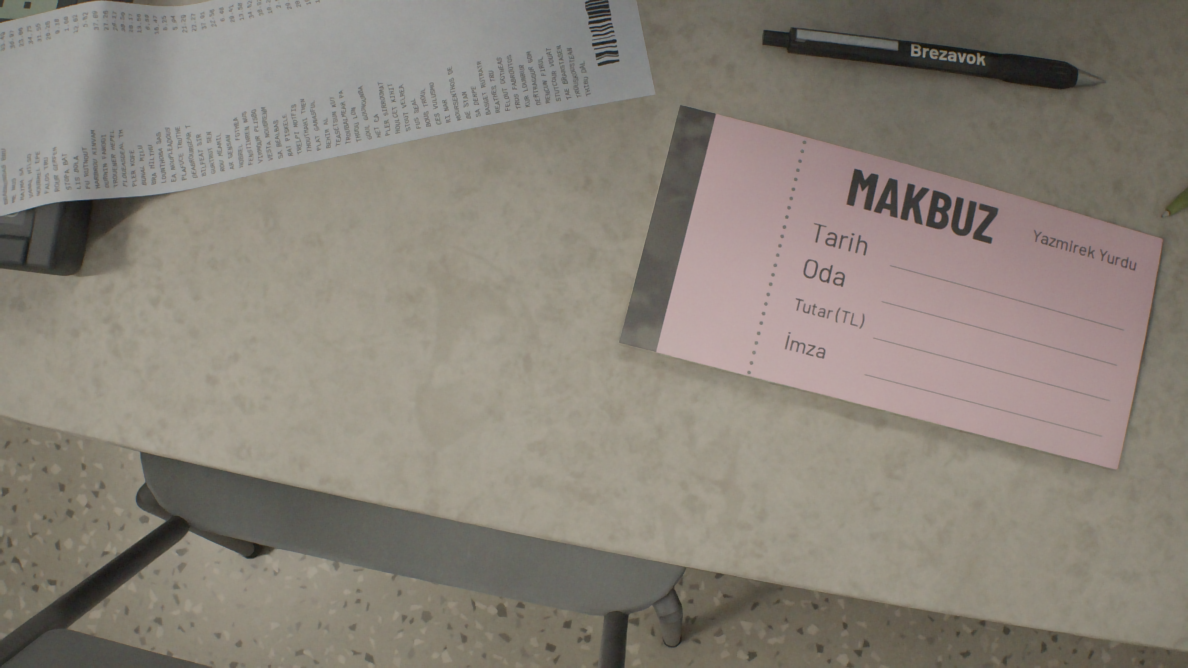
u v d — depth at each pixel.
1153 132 0.421
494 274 0.417
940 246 0.410
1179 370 0.415
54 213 0.386
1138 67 0.423
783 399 0.414
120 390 0.414
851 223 0.410
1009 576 0.410
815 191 0.411
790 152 0.412
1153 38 0.424
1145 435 0.413
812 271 0.409
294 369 0.415
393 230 0.418
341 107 0.421
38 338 0.416
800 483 0.412
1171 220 0.419
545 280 0.417
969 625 1.149
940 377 0.407
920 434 0.413
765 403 0.414
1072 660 1.146
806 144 0.412
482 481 0.412
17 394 0.414
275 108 0.421
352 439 0.413
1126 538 0.411
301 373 0.415
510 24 0.423
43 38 0.390
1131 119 0.421
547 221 0.418
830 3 0.424
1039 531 0.411
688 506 0.412
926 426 0.414
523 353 0.415
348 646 1.148
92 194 0.395
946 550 0.411
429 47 0.422
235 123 0.420
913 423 0.414
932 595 0.410
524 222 0.418
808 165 0.412
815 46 0.414
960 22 0.424
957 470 0.413
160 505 0.713
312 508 0.710
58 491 1.157
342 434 0.413
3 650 0.491
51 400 0.414
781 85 0.422
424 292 0.417
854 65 0.422
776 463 0.413
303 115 0.420
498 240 0.418
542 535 0.411
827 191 0.411
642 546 0.411
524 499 0.412
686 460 0.413
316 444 0.413
